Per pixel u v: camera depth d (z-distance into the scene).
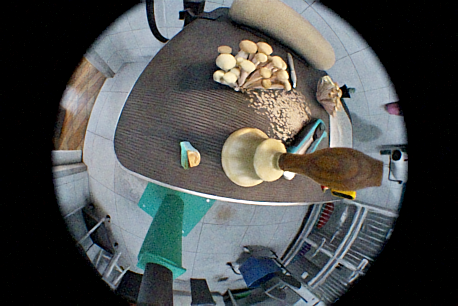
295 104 0.192
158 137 0.127
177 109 0.132
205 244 0.786
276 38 0.151
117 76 0.432
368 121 0.357
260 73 0.087
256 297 0.899
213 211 0.794
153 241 0.229
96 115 0.404
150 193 0.637
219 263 0.840
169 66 0.119
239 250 0.894
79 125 0.294
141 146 0.120
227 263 0.841
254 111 0.165
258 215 0.915
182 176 0.140
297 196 0.207
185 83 0.131
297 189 0.204
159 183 0.133
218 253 0.828
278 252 1.104
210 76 0.141
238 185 0.163
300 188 0.207
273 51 0.176
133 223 0.582
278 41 0.164
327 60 0.133
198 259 0.769
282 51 0.186
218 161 0.153
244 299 0.859
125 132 0.109
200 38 0.125
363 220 0.361
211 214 0.790
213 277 0.832
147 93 0.115
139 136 0.118
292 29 0.096
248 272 0.639
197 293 0.500
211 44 0.134
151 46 0.360
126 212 0.565
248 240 0.912
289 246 1.170
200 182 0.147
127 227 0.554
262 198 0.177
